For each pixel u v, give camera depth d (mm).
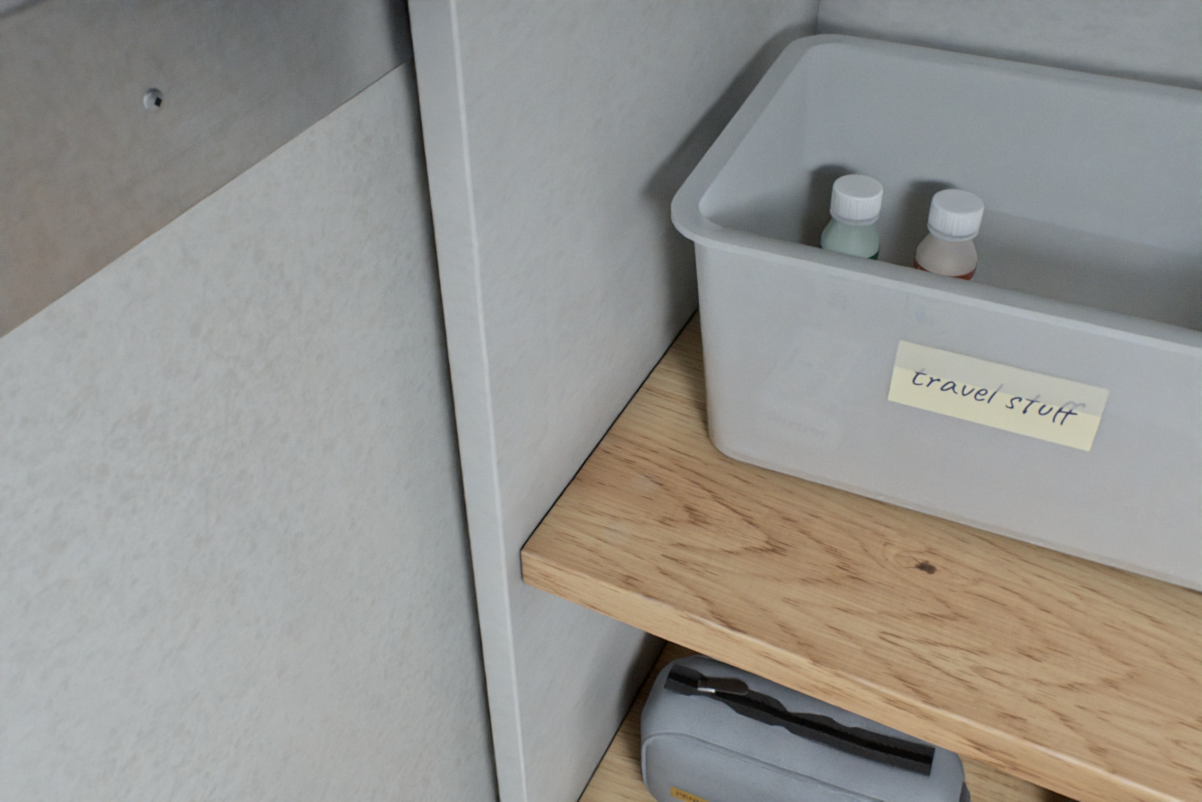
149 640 404
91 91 296
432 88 415
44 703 366
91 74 294
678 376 679
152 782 429
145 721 415
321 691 523
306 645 500
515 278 490
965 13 750
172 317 370
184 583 413
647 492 606
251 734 480
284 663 488
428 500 565
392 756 610
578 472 618
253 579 450
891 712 517
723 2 622
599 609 573
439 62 407
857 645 529
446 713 659
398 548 551
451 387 553
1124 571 561
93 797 401
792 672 532
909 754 701
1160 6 695
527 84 452
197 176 338
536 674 654
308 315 435
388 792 618
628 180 572
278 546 460
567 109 489
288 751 511
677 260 673
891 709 516
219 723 457
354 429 486
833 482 610
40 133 285
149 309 359
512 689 632
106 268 339
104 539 370
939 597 549
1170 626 535
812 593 552
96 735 393
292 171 403
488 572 577
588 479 613
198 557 416
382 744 595
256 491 436
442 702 649
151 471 381
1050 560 566
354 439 488
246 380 412
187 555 410
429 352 525
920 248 665
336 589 509
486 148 437
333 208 430
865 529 584
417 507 557
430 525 574
